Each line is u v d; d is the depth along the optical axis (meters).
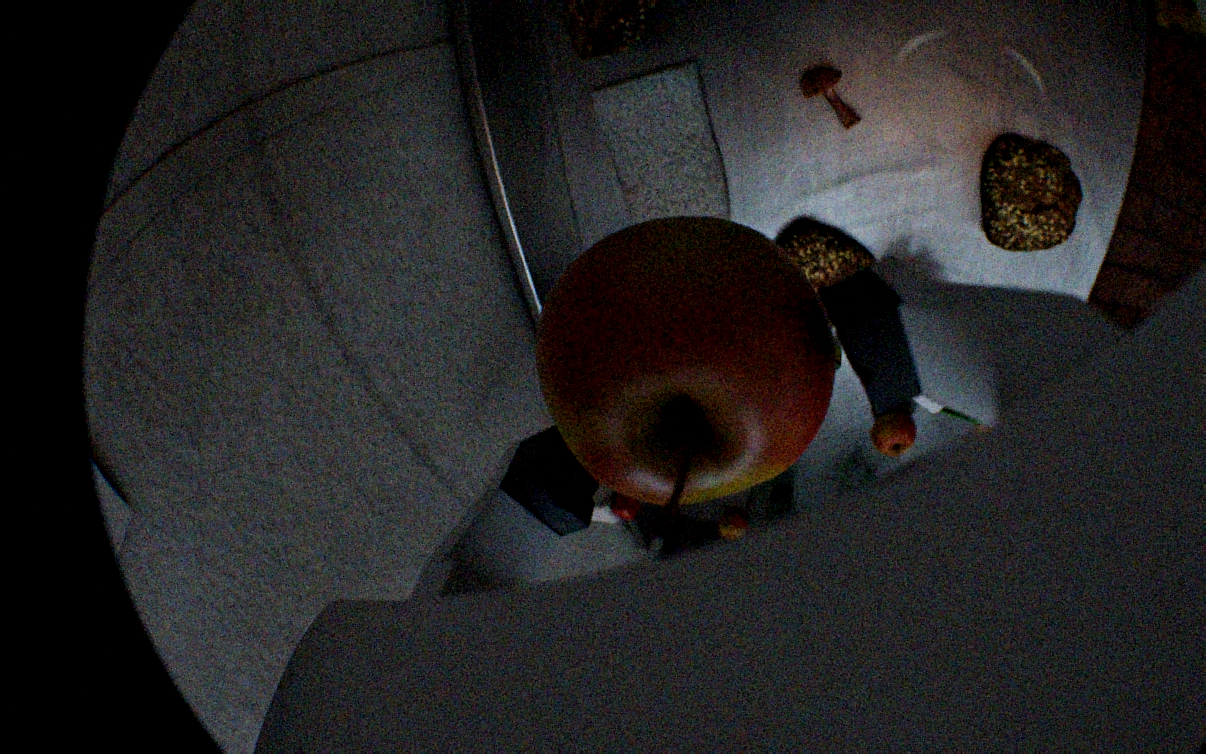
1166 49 0.335
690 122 0.313
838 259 0.346
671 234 0.062
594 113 0.332
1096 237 0.265
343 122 0.151
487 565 0.062
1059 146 0.230
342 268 0.184
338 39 0.116
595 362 0.058
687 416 0.070
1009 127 0.241
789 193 0.347
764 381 0.060
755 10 0.241
